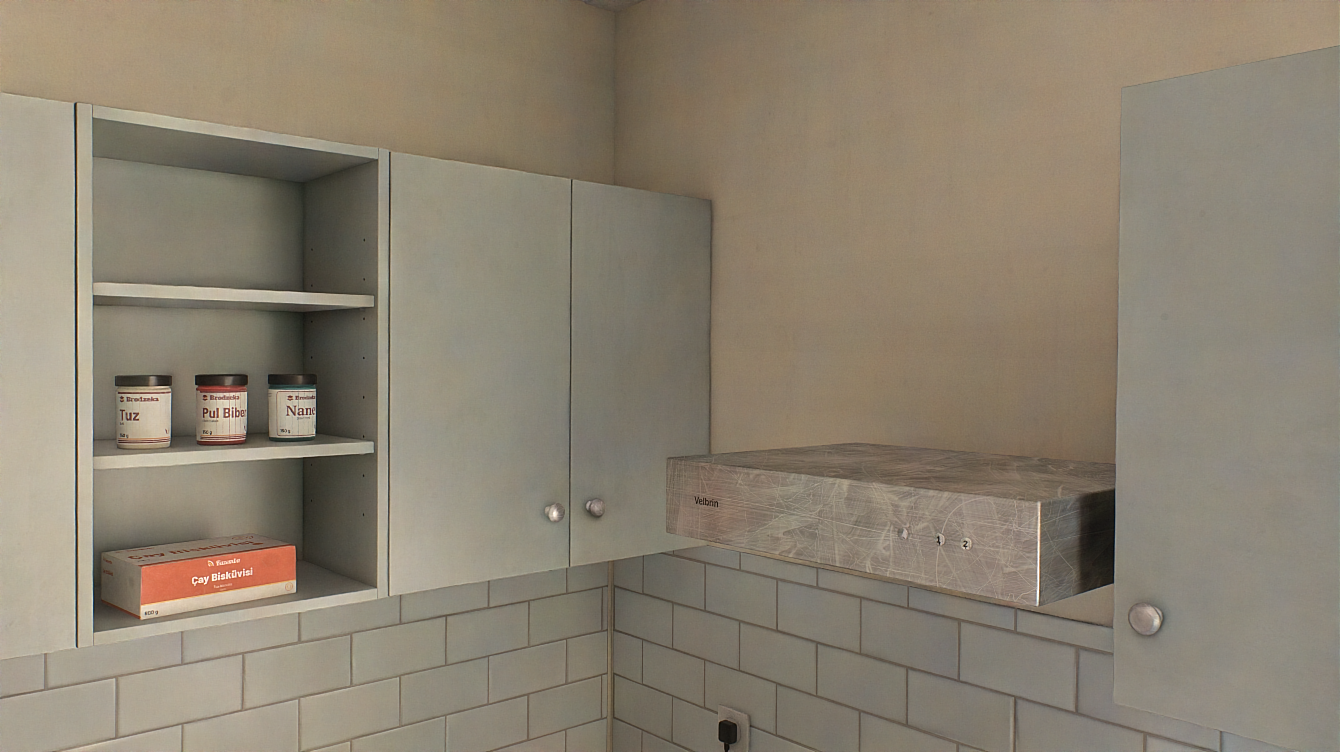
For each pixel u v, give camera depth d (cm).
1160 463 111.6
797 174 194.1
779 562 197.4
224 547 157.1
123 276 164.6
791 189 195.3
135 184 165.6
